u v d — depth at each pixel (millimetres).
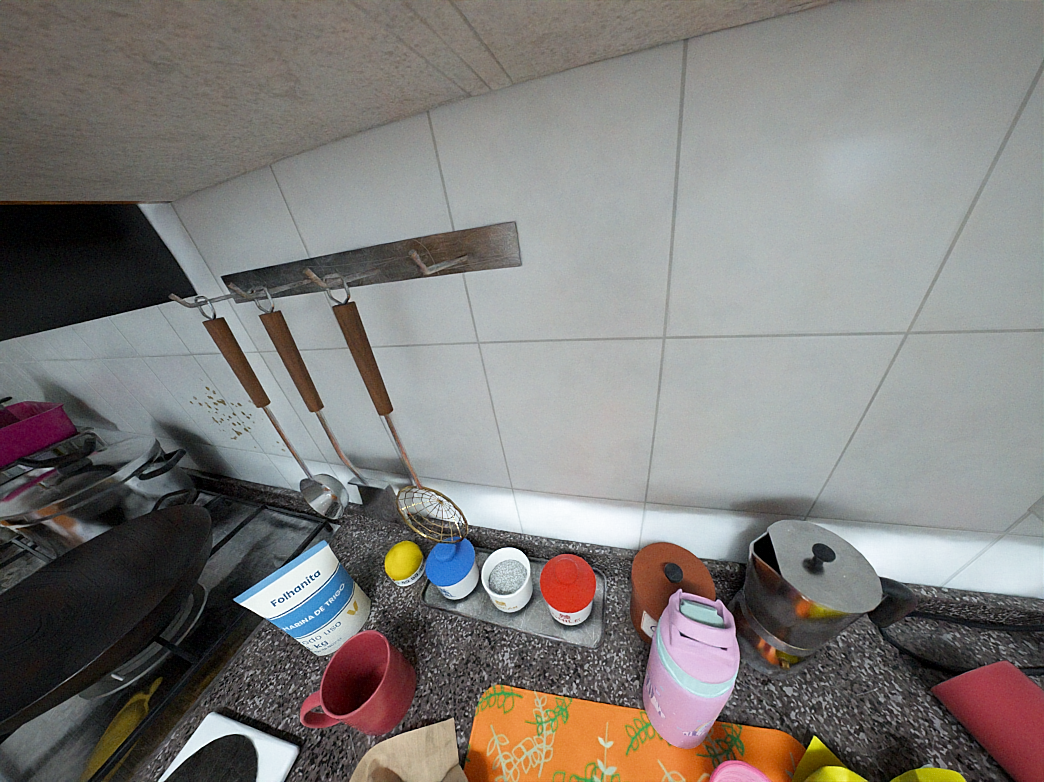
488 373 357
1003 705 239
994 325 208
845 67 166
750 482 342
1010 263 188
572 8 136
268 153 254
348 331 276
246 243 349
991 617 329
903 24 151
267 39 123
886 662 322
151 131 177
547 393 350
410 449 475
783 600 272
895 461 283
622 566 461
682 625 235
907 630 342
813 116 180
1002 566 312
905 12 149
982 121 161
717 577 418
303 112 194
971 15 143
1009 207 175
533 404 364
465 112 228
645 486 388
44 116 140
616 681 350
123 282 346
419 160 255
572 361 321
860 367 249
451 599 461
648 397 320
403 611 455
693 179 214
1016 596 323
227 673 402
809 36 163
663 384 307
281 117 195
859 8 153
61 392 803
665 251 245
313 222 312
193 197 334
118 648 337
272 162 279
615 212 239
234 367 355
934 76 158
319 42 131
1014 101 154
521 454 415
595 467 392
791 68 172
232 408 566
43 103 131
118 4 93
